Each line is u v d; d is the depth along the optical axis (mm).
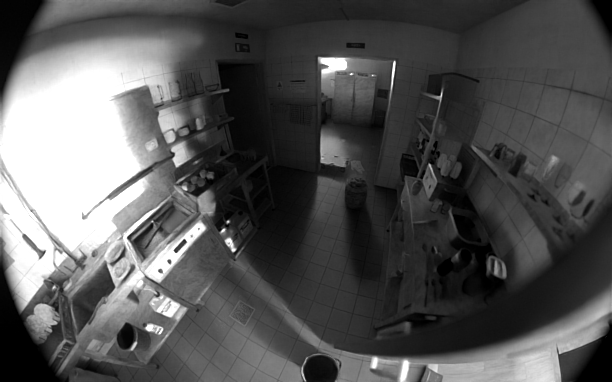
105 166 414
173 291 838
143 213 994
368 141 4639
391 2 960
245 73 2365
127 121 487
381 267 1602
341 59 5287
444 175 1116
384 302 1128
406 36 1466
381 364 800
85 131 285
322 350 945
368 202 2497
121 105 431
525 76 432
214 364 719
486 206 850
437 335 112
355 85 5026
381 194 2654
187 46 1068
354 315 1199
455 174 1063
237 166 1703
